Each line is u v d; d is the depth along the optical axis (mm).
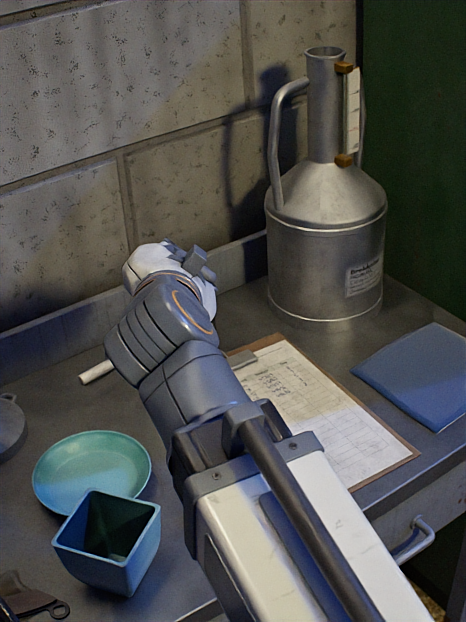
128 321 568
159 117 1114
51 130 1025
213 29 1094
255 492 452
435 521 1067
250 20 1124
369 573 418
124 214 1162
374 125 1290
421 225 1287
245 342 1180
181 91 1114
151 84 1080
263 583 412
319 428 1013
